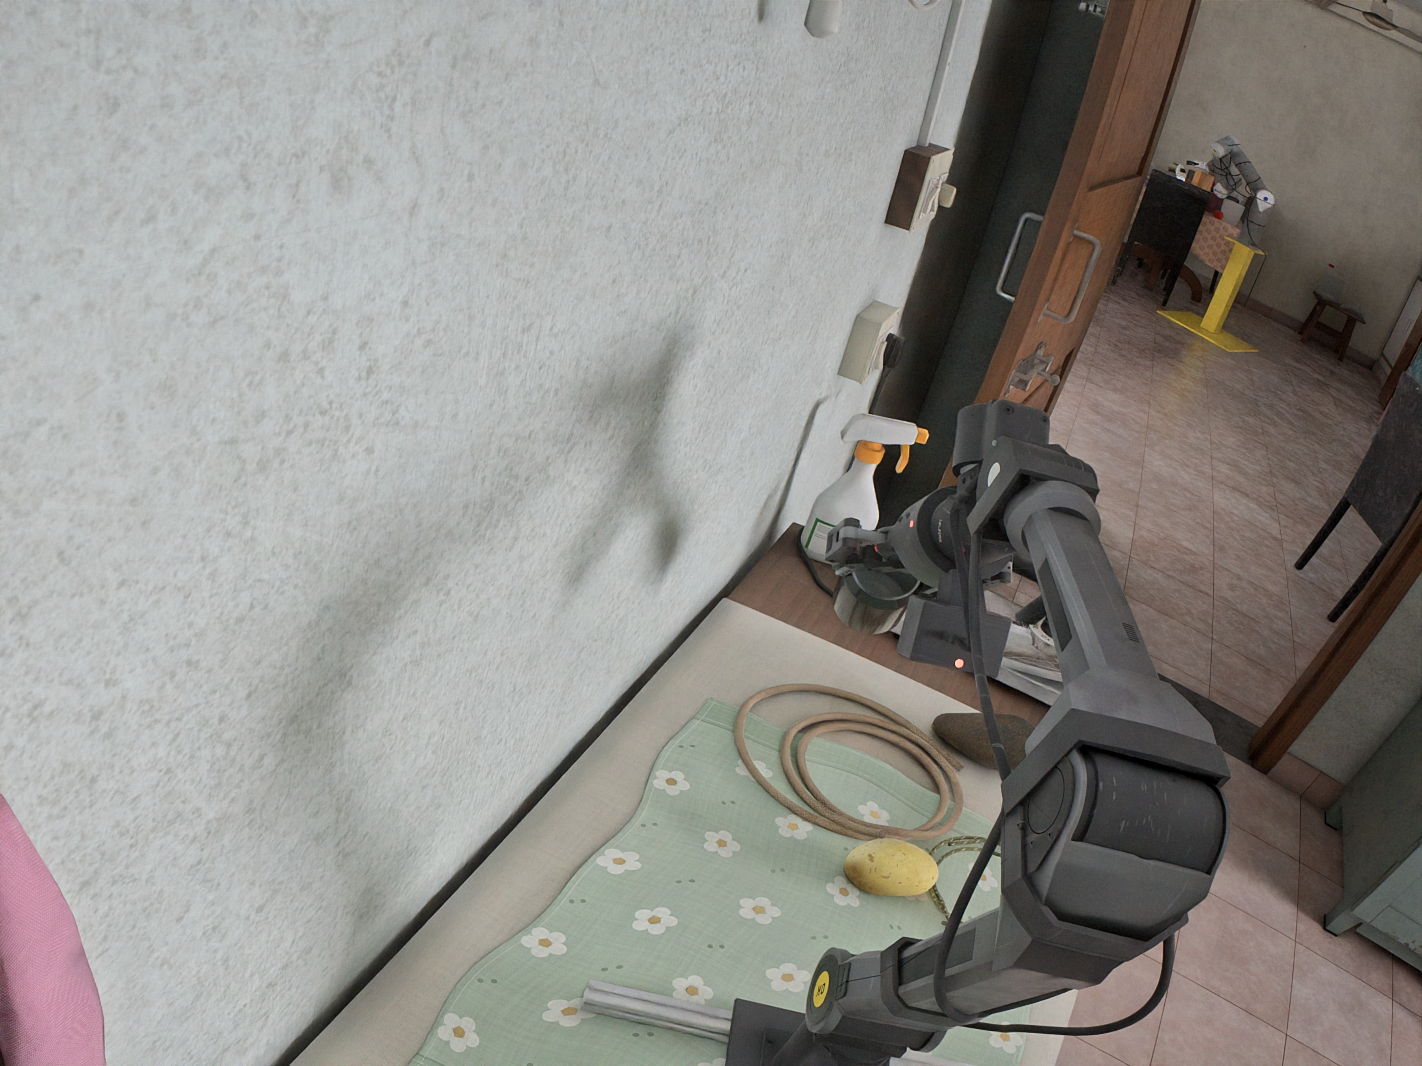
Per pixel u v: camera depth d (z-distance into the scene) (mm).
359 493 478
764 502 1222
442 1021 846
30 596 348
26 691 374
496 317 483
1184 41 1226
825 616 1237
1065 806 417
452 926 911
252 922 649
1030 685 1150
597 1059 826
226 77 272
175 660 437
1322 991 1798
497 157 403
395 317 419
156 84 256
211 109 277
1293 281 5387
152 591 399
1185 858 403
